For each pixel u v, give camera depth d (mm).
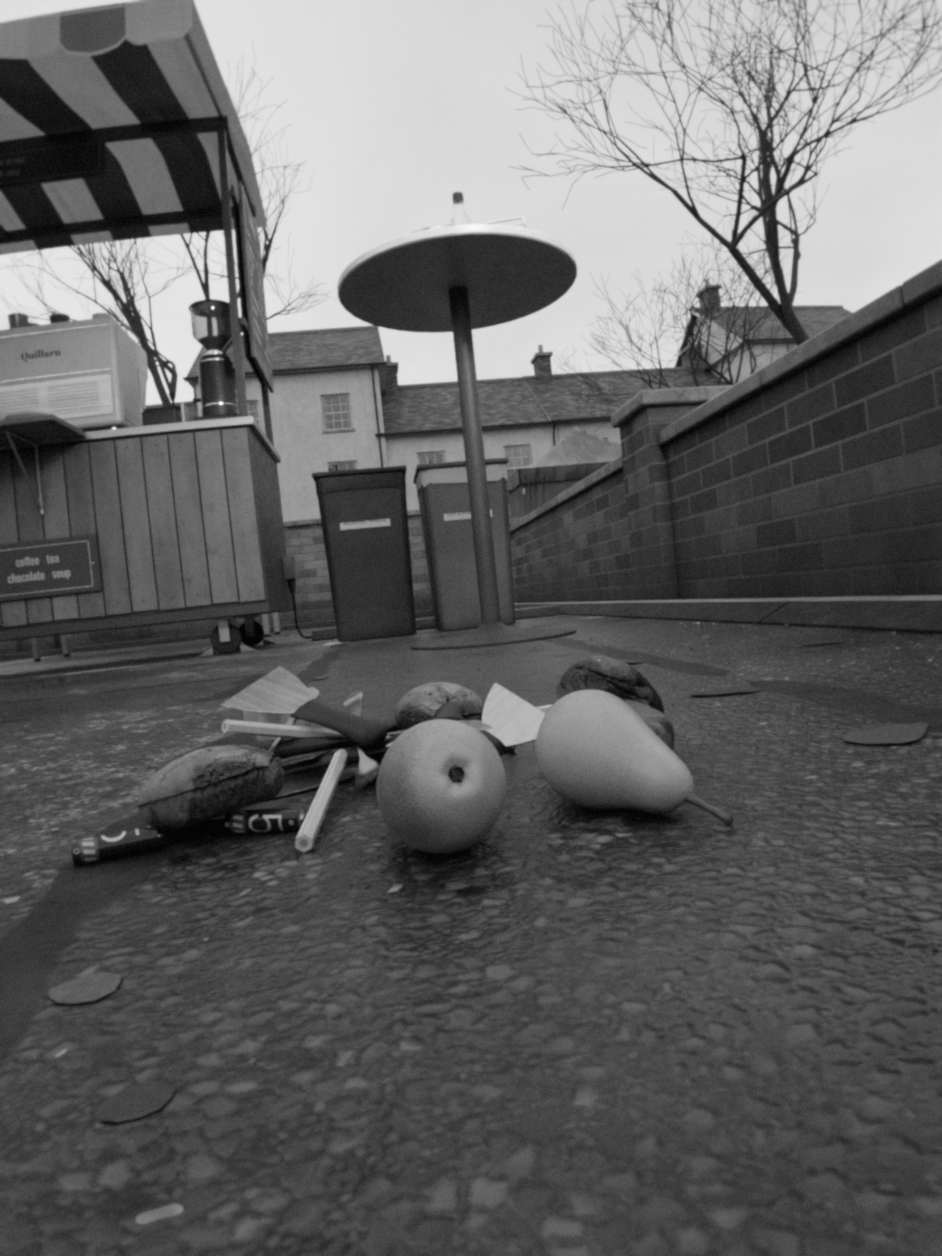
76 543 2830
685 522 2679
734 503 2298
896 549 1578
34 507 2817
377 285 2009
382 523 3012
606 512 3576
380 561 3022
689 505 2630
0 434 2600
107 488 2849
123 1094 198
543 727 430
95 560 2842
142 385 3269
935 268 1309
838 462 1750
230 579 2920
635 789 397
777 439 2009
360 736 566
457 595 3071
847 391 1679
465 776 362
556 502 4407
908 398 1479
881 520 1618
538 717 630
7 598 2804
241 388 2913
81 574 2837
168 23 1967
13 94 2361
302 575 6965
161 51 2272
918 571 1516
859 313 1555
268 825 446
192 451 2884
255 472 2960
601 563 3743
